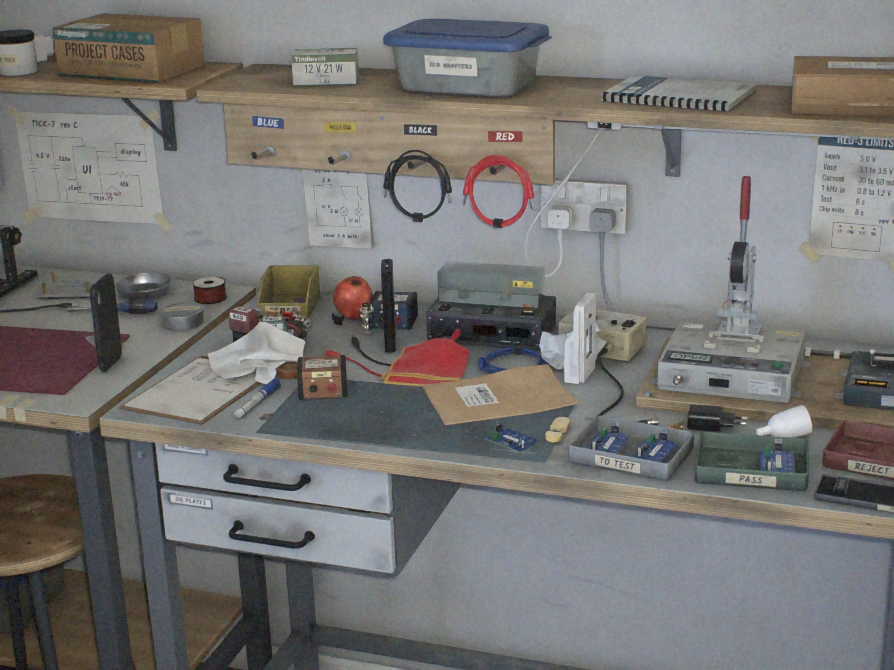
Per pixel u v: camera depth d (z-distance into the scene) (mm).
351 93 2431
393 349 2502
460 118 2364
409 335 2576
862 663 2728
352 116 2422
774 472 2011
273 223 2789
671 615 2821
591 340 2386
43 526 2521
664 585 2802
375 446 2177
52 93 2581
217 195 2805
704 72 2429
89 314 2715
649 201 2539
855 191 2419
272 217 2785
